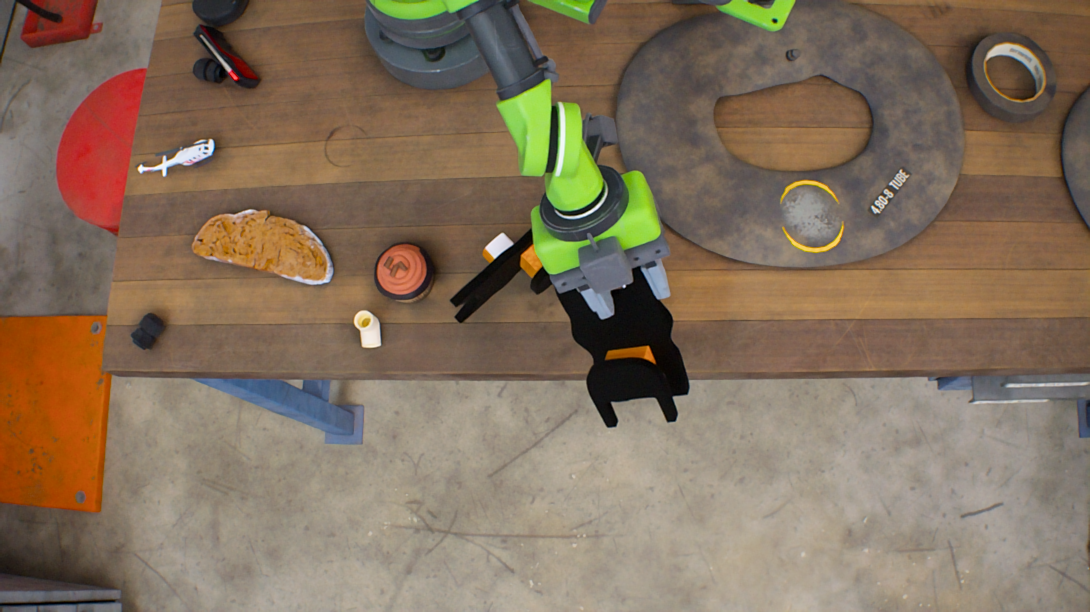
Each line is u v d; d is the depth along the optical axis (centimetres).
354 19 114.5
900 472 176.6
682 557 177.8
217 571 186.9
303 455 190.7
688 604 175.5
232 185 110.9
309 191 109.4
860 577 172.9
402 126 110.0
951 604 169.3
